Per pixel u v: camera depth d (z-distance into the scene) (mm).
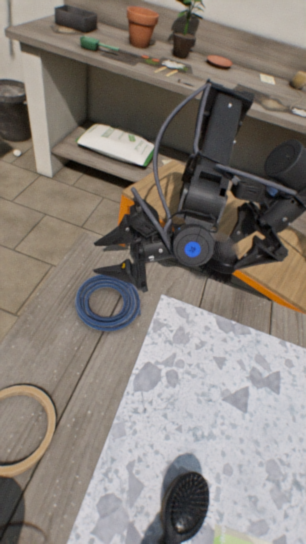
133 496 446
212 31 1667
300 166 428
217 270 551
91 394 527
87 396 523
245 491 474
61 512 421
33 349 559
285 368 622
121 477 458
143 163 1936
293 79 1632
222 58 1704
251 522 450
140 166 2035
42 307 616
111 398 528
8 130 2254
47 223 1849
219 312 685
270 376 605
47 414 493
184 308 674
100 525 419
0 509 413
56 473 448
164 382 561
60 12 1589
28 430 476
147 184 999
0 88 2234
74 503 430
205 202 474
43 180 2103
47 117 1806
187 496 421
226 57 1733
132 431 500
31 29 1517
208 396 558
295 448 527
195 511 412
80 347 577
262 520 454
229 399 562
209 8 1614
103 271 525
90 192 2109
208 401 553
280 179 448
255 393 577
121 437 492
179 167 1100
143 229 459
